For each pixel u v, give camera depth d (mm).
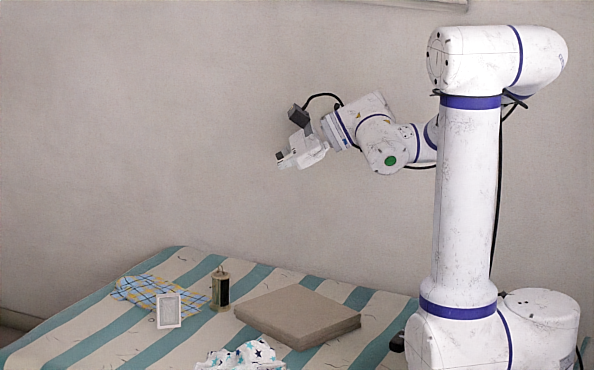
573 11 2543
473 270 2033
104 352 2522
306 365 2486
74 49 3259
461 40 1907
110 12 3158
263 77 2984
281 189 3064
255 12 2936
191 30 3048
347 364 2496
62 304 3594
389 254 2963
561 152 2656
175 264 3043
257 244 3157
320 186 3002
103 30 3189
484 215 2009
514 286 2819
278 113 2995
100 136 3311
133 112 3226
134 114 3226
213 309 2750
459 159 1972
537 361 2112
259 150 3060
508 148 2716
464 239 2012
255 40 2962
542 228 2737
